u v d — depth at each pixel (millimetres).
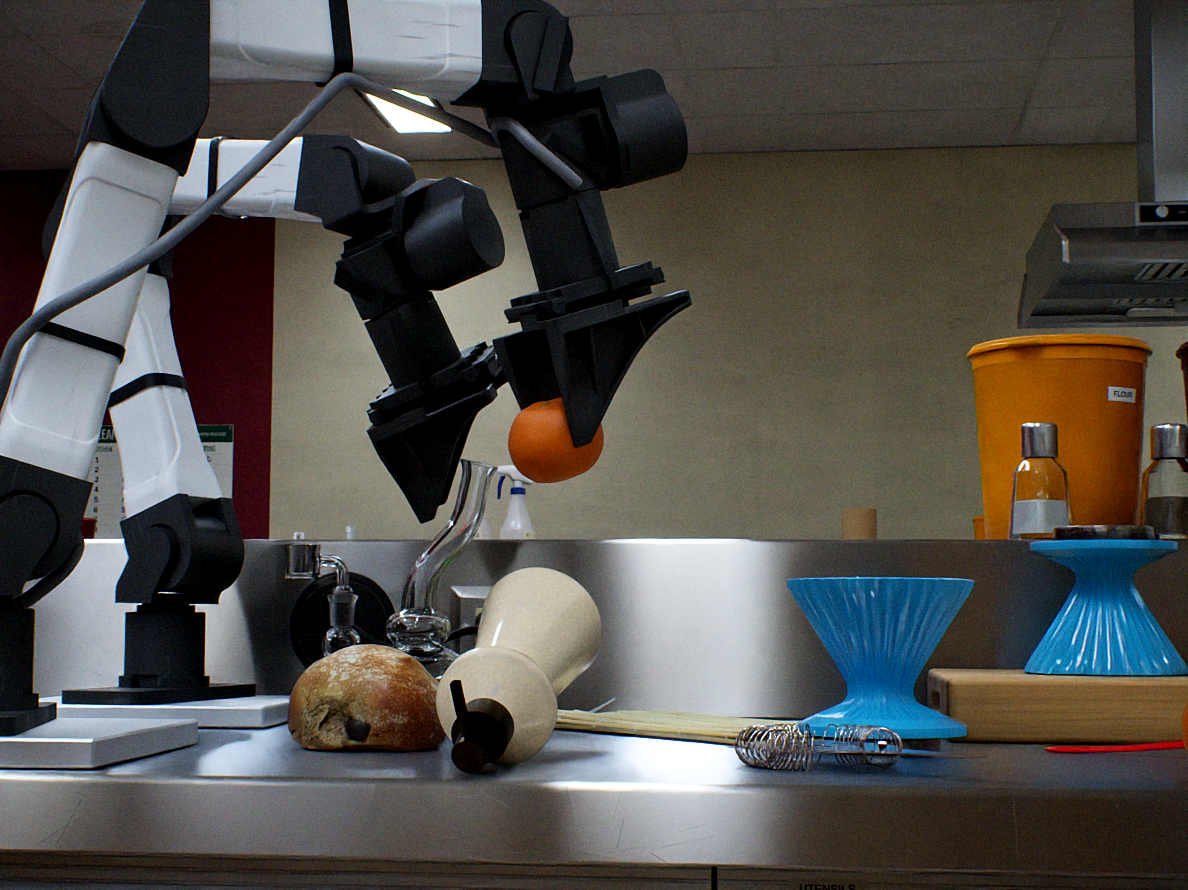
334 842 962
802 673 1572
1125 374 1670
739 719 1391
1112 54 5946
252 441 7359
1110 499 1660
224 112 6681
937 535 7004
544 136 1244
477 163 7340
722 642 1582
